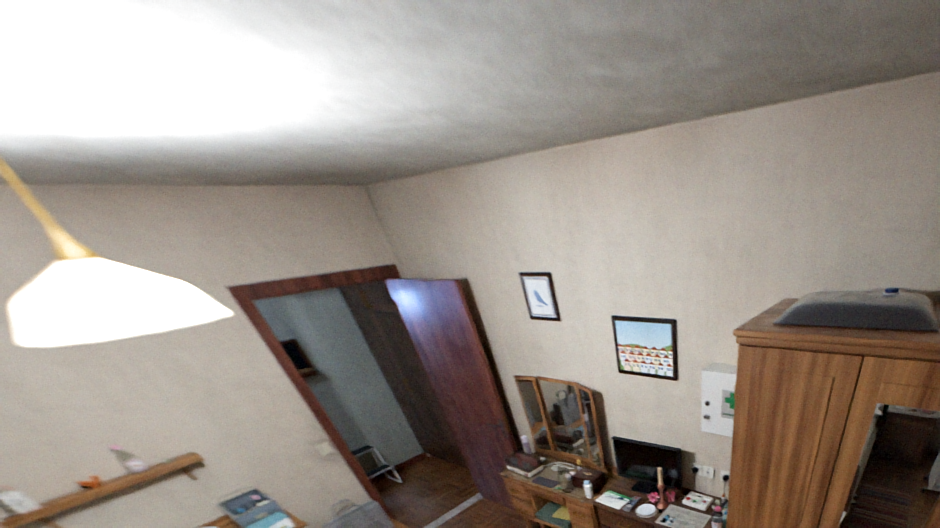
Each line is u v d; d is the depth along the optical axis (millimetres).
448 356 2977
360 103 995
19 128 968
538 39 728
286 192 2313
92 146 1174
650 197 1737
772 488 1624
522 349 2725
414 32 664
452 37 693
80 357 1895
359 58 744
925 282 1422
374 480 4547
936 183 1269
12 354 1750
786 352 1286
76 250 814
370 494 3190
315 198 2424
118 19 559
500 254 2350
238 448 2456
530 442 3334
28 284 1734
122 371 2009
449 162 1978
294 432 2667
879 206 1370
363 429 4305
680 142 1563
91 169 1471
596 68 894
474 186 2173
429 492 4302
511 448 3254
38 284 795
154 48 645
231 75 771
